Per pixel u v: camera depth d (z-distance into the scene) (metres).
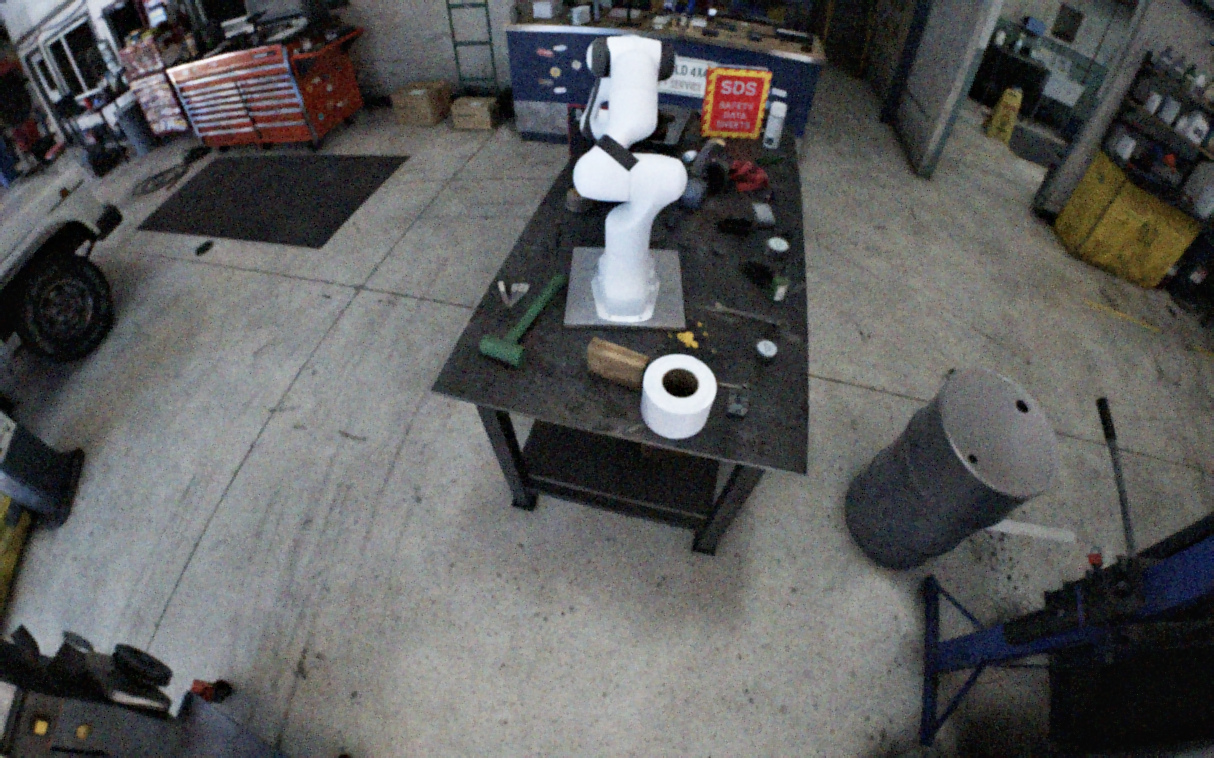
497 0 3.239
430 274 2.637
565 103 3.246
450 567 1.685
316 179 3.372
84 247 3.120
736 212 1.565
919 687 1.384
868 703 1.371
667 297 1.285
